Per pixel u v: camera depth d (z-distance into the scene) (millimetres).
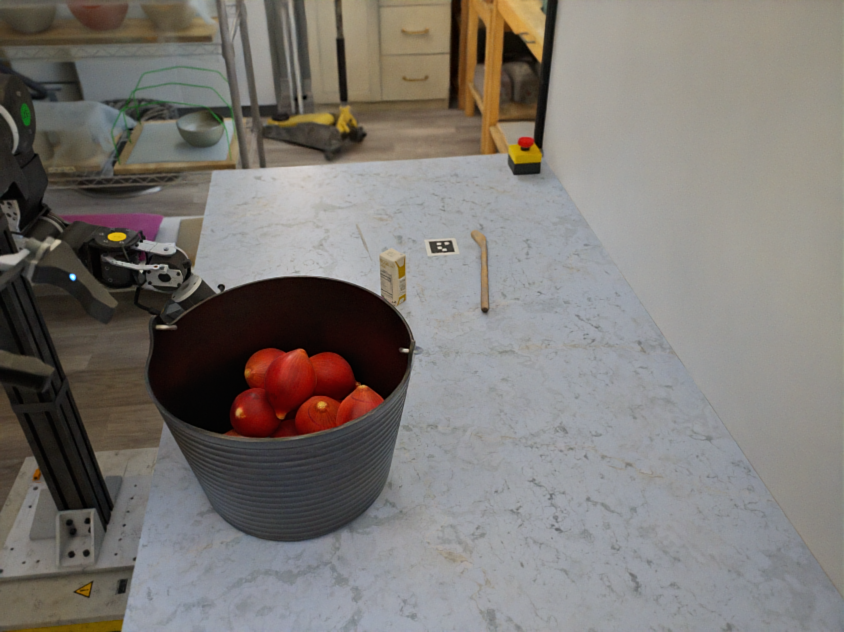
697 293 1182
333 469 865
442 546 957
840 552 896
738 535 972
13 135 993
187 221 2730
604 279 1465
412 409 1164
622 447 1098
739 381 1081
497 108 3493
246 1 3753
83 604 1199
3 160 949
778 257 964
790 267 941
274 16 4243
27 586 1226
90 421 2208
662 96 1246
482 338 1312
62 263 694
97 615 1183
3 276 662
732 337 1090
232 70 2074
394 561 939
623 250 1462
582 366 1248
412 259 1528
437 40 4017
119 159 2286
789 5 904
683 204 1203
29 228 1143
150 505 1014
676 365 1250
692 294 1198
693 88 1143
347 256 1538
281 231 1624
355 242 1585
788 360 961
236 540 966
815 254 891
